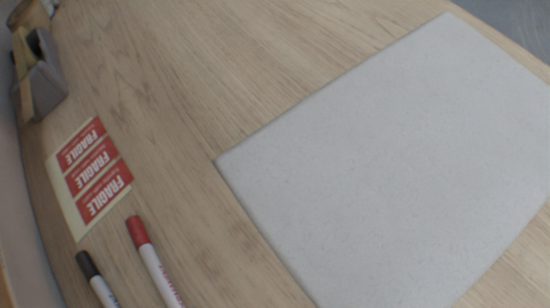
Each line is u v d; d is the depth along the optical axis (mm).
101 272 284
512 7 1810
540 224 316
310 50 433
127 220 298
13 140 350
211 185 339
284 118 380
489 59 426
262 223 319
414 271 296
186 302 277
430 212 325
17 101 332
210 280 289
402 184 340
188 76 415
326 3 482
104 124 378
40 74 347
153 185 337
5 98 375
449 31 452
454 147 361
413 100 392
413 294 286
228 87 404
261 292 286
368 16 466
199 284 287
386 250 307
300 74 413
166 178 342
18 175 321
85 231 305
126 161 352
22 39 361
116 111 388
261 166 350
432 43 439
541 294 280
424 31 451
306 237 313
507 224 317
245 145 363
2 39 440
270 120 379
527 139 366
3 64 411
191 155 357
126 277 285
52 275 275
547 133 369
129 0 513
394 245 309
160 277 274
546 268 293
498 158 354
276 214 324
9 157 317
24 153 354
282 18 466
